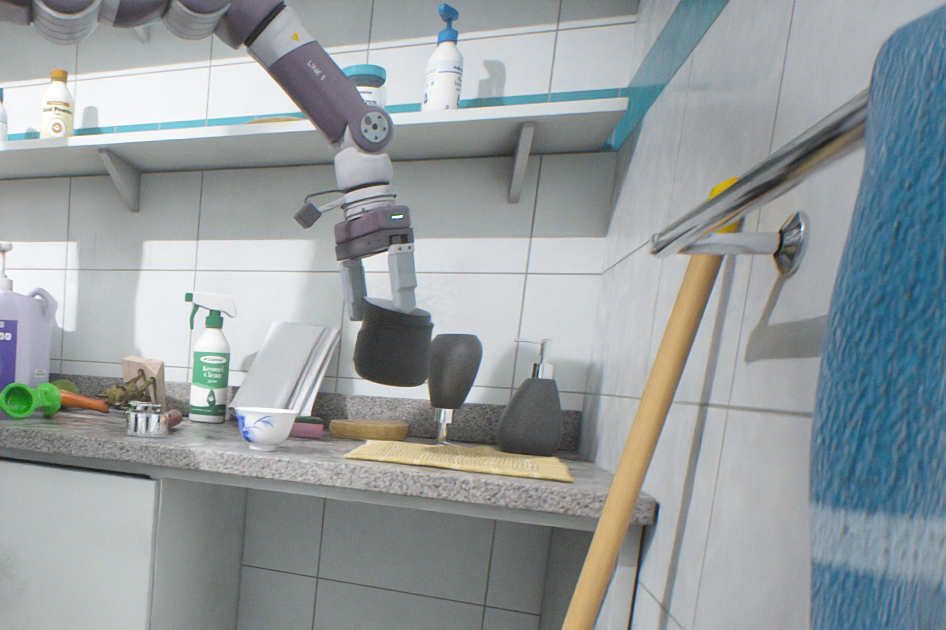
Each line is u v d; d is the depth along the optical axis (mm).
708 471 640
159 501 1029
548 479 860
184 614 1191
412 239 932
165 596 1094
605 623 840
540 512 842
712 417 645
